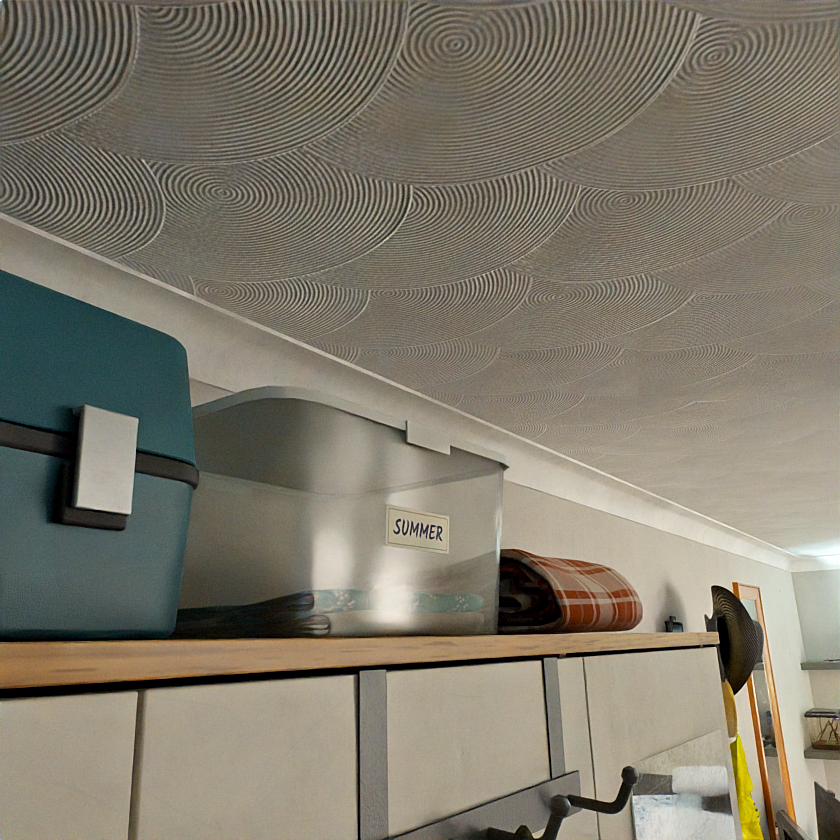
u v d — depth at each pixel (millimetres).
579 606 896
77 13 581
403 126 720
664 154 774
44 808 273
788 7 597
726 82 676
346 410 648
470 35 615
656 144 758
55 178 781
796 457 2123
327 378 1325
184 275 989
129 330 499
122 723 304
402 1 580
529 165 785
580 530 2222
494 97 685
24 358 430
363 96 679
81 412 438
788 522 3354
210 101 679
